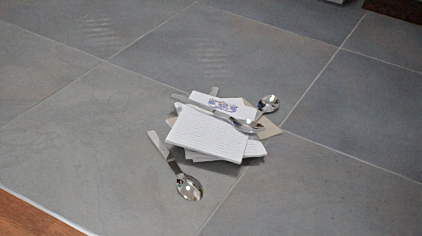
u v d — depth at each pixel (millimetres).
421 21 1226
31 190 693
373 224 701
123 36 1058
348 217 707
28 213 661
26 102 849
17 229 639
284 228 681
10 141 768
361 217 710
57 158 748
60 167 734
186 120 784
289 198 726
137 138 801
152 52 1017
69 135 792
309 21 1196
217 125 788
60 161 743
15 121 807
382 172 790
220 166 767
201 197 709
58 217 659
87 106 856
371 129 877
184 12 1174
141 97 891
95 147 775
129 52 1009
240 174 757
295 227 684
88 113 841
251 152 760
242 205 707
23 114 825
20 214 659
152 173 741
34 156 747
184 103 819
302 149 817
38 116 822
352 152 822
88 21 1096
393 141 856
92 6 1155
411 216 720
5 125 798
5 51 969
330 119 890
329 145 832
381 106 937
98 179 721
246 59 1029
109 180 722
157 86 923
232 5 1228
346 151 823
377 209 725
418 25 1233
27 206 671
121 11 1148
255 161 783
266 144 821
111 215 671
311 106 916
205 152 728
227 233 665
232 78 967
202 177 744
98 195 697
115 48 1016
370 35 1166
